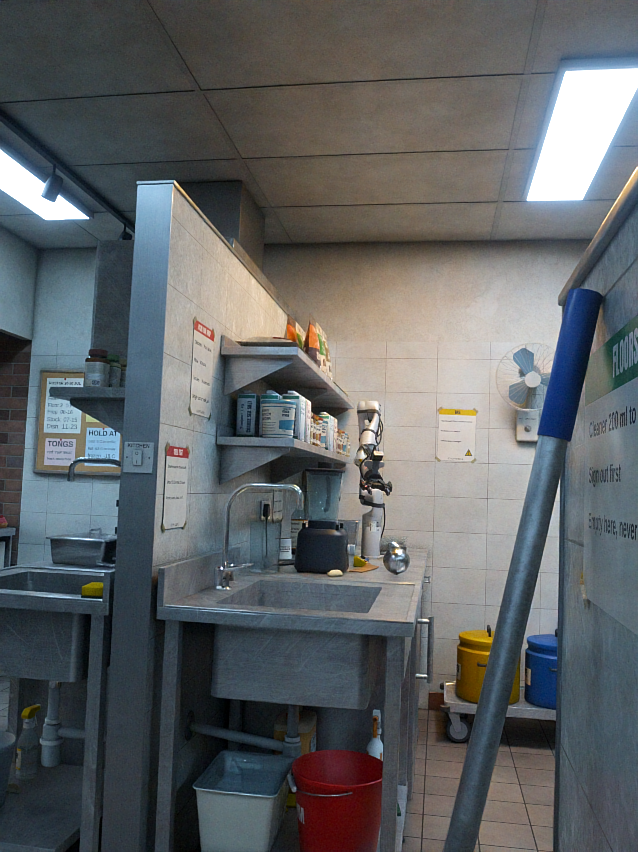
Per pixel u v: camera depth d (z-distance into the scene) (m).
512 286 4.339
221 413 2.692
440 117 2.943
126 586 2.065
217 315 2.616
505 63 2.545
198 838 2.530
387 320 4.443
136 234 2.149
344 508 4.391
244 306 2.968
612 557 0.526
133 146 3.304
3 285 4.483
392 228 4.243
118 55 2.584
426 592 4.273
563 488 0.753
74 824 2.216
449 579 4.258
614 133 2.934
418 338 4.404
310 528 2.967
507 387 4.295
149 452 2.077
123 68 2.667
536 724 4.000
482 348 4.337
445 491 4.303
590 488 0.610
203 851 2.048
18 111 3.010
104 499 4.643
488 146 3.176
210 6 2.296
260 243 4.035
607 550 0.542
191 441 2.374
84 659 2.208
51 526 4.686
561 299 0.753
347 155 3.311
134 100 2.896
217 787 2.127
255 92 2.806
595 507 0.588
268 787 2.142
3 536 4.668
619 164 3.291
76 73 2.710
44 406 4.746
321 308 4.516
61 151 3.378
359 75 2.661
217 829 2.040
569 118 2.827
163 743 2.036
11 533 4.633
